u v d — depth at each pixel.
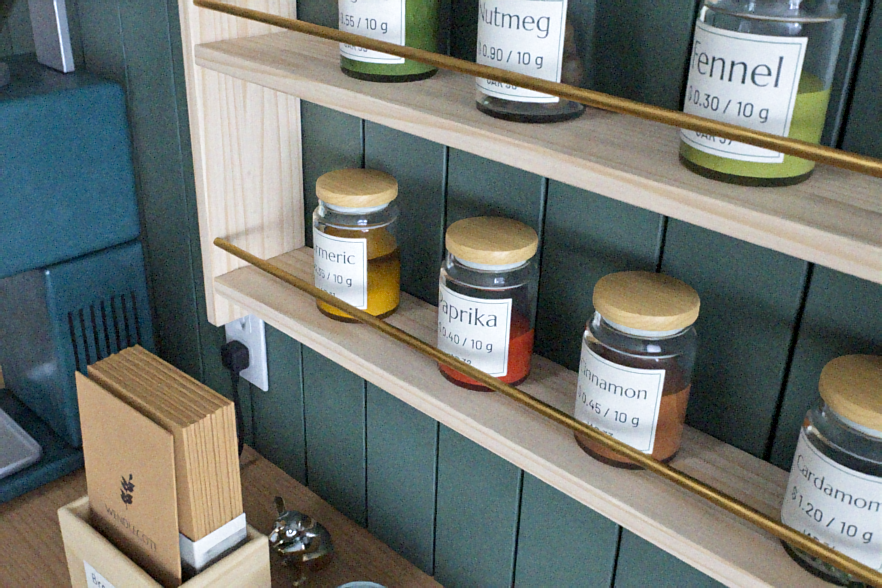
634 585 0.717
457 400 0.650
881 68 0.479
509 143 0.529
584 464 0.589
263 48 0.720
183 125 0.972
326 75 0.649
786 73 0.440
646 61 0.571
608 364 0.559
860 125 0.495
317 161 0.832
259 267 0.762
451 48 0.684
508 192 0.683
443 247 0.754
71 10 1.066
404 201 0.767
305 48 0.724
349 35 0.602
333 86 0.623
